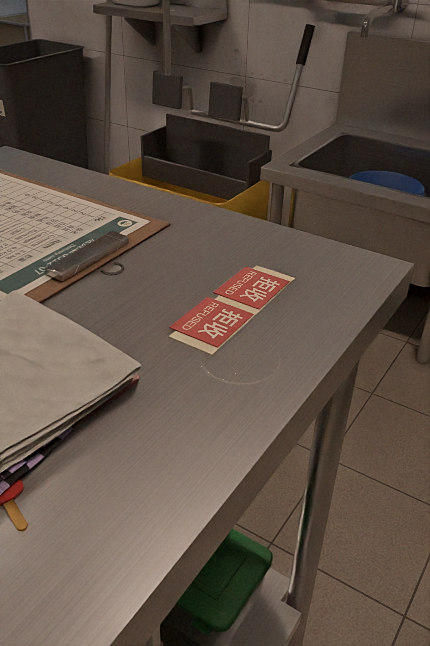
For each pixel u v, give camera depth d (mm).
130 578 339
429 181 2022
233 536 943
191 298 576
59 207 728
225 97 2030
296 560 905
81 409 425
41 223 692
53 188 776
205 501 383
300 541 876
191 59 2426
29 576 339
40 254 633
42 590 332
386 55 1998
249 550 924
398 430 1640
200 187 2252
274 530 1373
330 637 1176
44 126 2606
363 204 1705
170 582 351
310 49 2146
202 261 634
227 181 2173
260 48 2246
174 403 457
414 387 1785
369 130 2141
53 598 329
